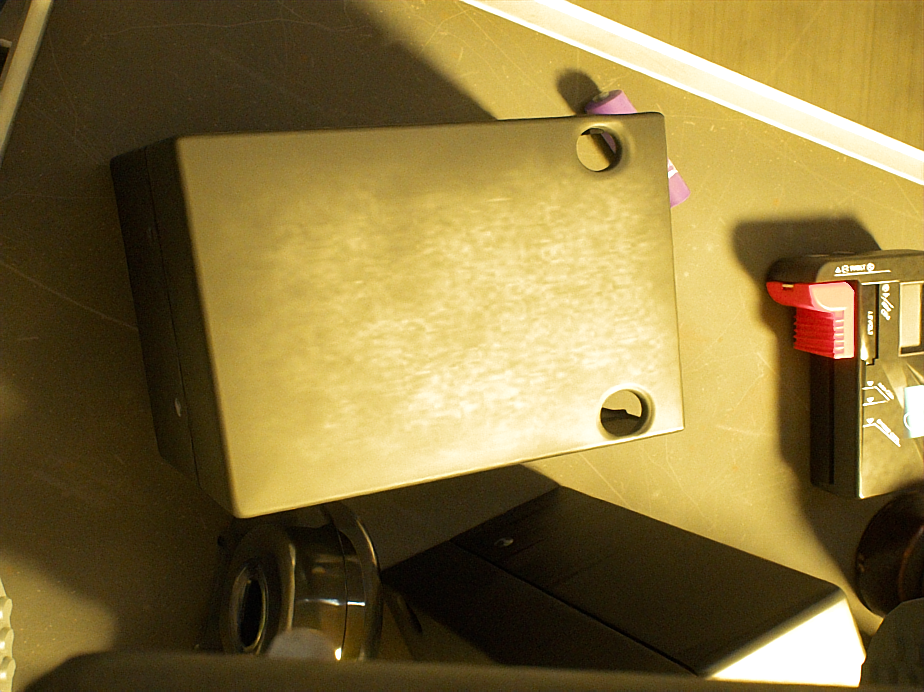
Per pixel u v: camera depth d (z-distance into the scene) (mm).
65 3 296
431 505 365
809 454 436
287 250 252
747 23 1467
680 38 1424
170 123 312
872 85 1577
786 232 416
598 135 374
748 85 373
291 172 250
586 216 286
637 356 299
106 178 307
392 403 269
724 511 421
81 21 298
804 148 414
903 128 1614
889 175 434
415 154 263
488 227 274
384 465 270
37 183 299
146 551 326
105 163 306
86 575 319
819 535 444
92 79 302
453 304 273
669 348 303
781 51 1498
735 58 1466
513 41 355
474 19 348
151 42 307
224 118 319
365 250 260
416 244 266
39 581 313
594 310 291
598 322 292
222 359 249
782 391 425
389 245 263
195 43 312
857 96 1567
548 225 281
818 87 1534
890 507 454
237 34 317
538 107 363
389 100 340
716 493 418
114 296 312
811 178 417
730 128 398
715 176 398
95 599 321
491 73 353
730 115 397
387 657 366
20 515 309
